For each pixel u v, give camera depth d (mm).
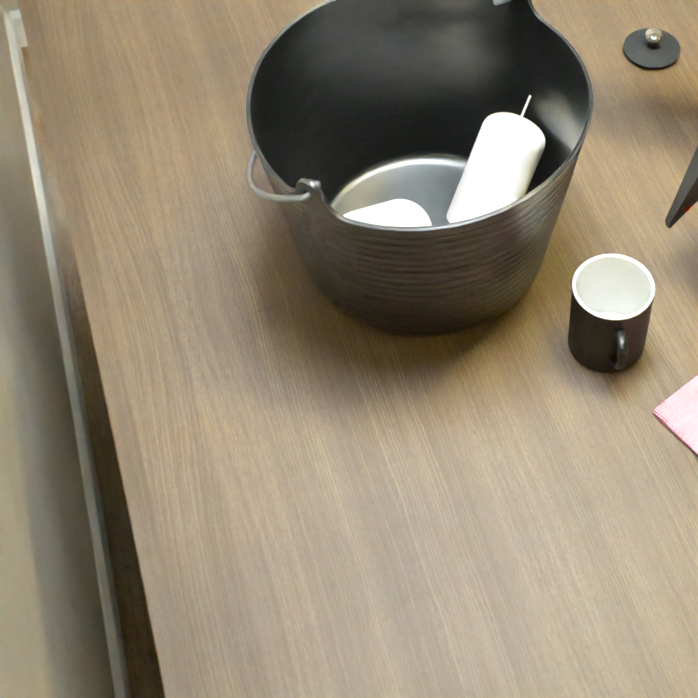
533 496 1322
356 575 1264
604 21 1755
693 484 1338
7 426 1494
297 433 1355
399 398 1385
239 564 1266
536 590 1262
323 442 1349
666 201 1567
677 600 1262
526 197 1260
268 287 1465
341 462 1336
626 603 1258
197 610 1238
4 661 1195
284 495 1312
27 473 1553
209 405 1371
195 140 1594
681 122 1647
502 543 1290
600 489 1330
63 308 2266
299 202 1256
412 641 1227
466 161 1581
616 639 1236
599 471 1342
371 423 1365
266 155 1348
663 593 1266
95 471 2149
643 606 1257
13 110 2392
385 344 1425
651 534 1302
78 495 1965
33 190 2380
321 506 1306
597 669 1218
